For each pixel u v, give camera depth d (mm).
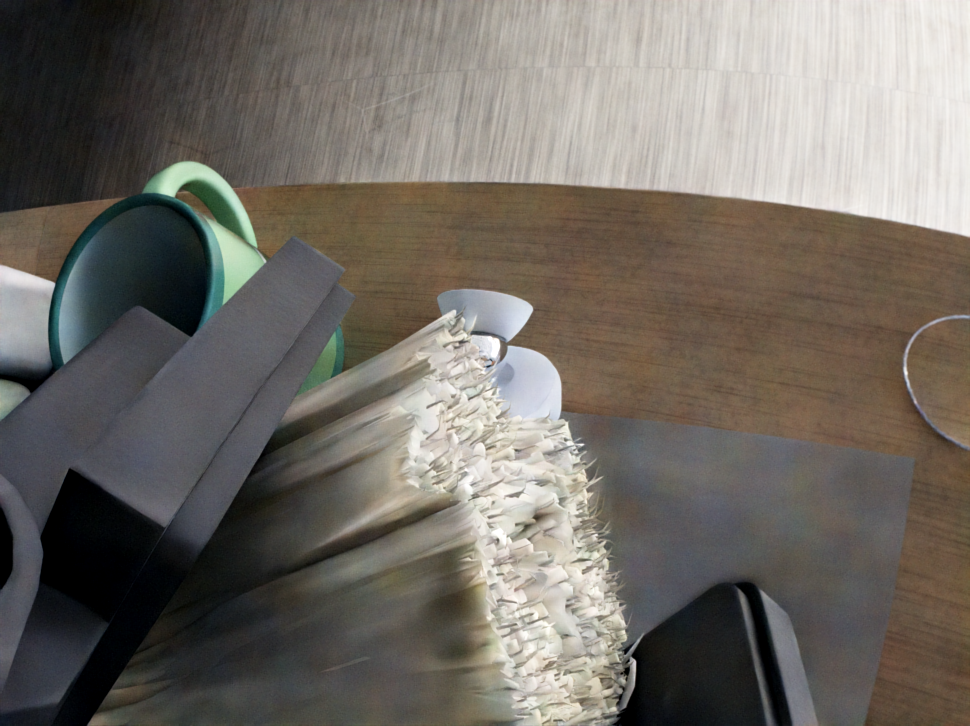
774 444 253
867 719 238
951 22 727
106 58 1673
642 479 282
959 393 213
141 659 74
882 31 796
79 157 1728
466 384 65
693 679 66
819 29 851
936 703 223
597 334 287
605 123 1063
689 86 981
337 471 57
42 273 470
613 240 280
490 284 311
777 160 925
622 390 284
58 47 1775
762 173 940
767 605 65
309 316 51
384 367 65
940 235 210
